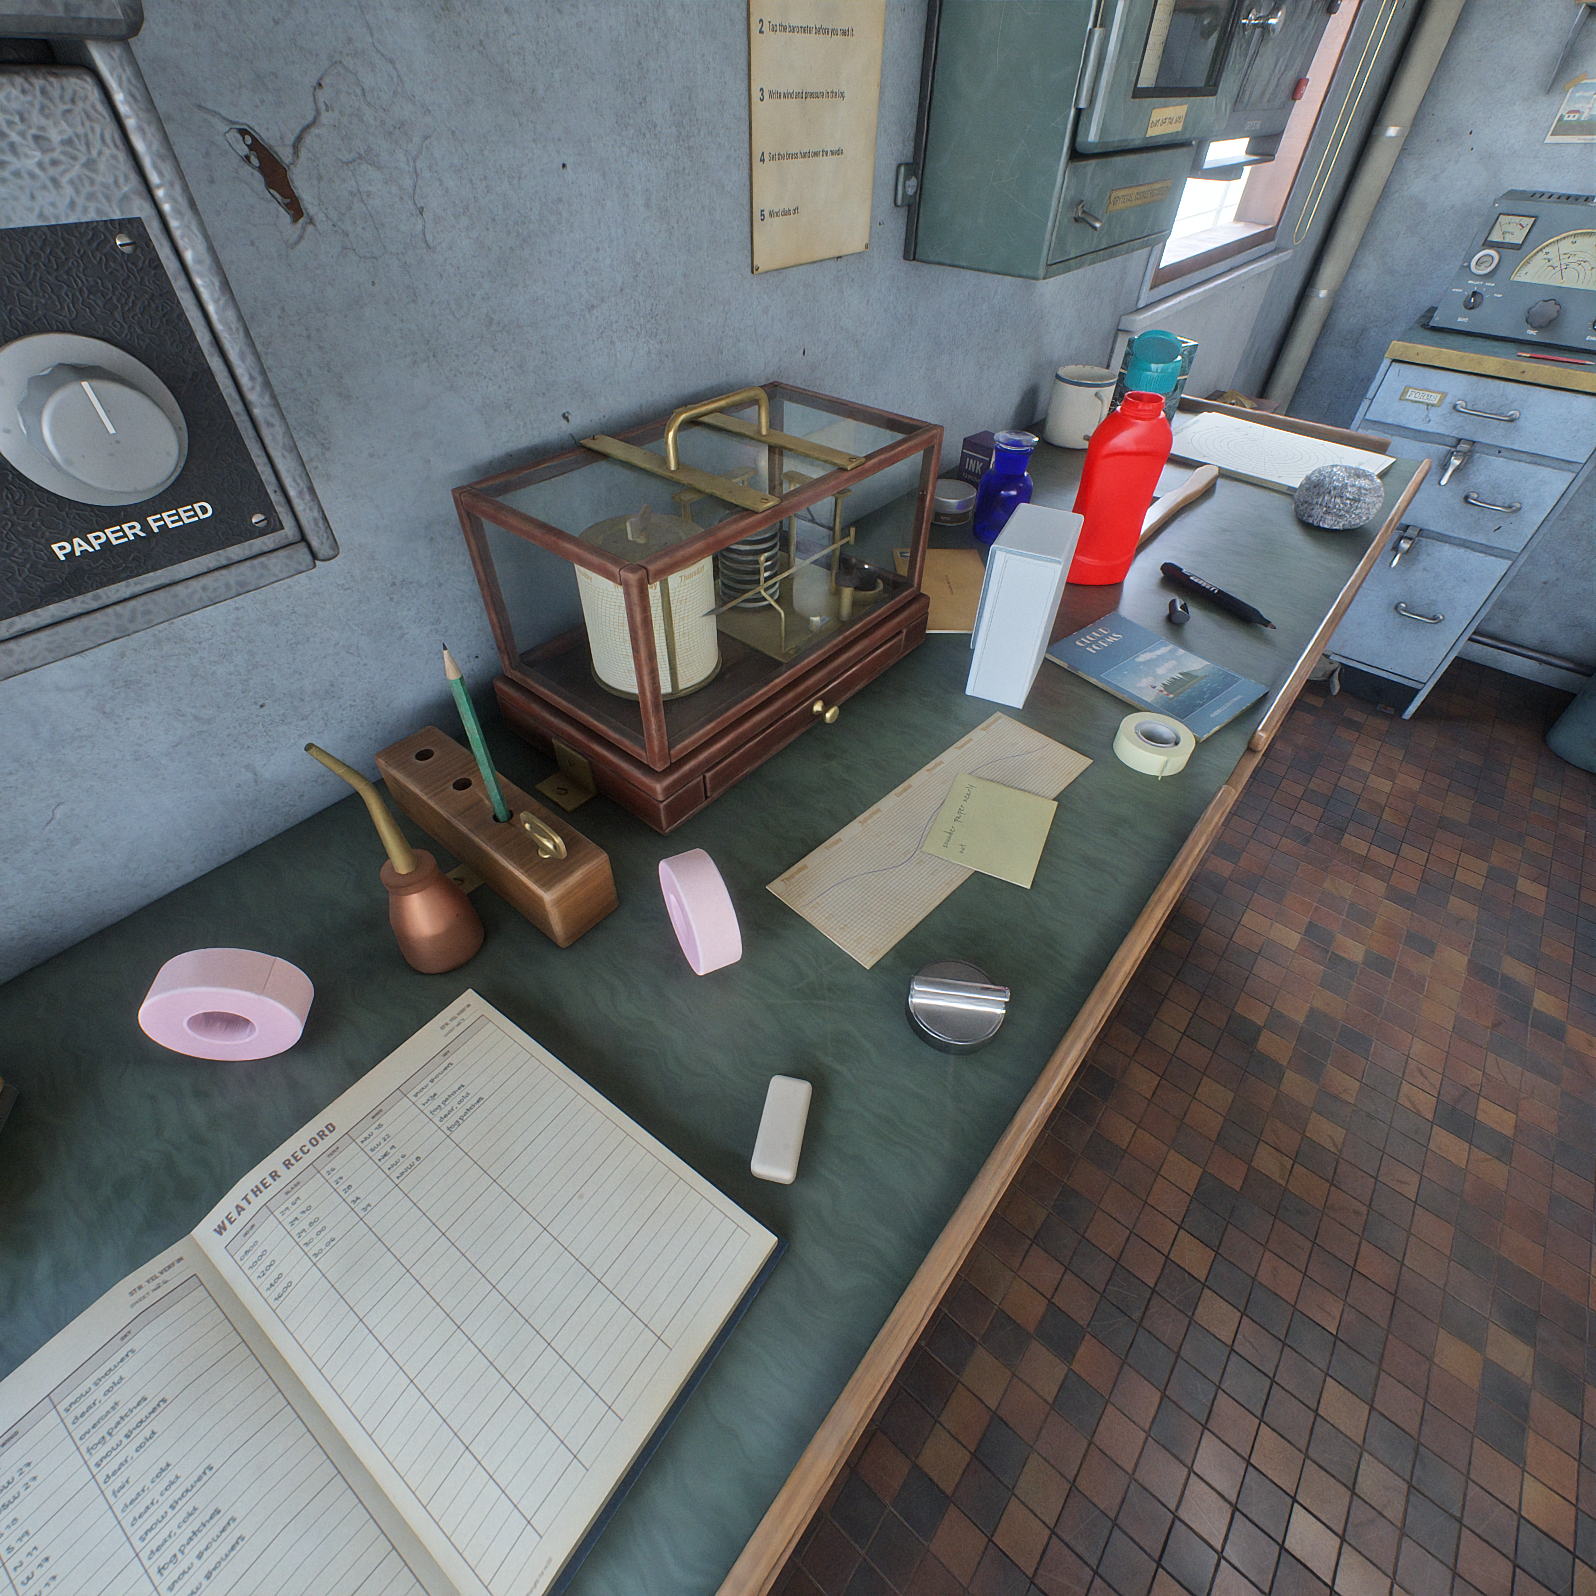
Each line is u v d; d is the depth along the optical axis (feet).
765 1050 1.365
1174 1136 4.202
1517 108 5.734
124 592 0.881
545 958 1.497
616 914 1.577
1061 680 2.209
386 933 1.533
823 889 1.629
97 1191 1.178
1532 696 7.271
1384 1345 3.525
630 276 1.774
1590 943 5.194
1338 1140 4.202
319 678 1.641
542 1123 1.224
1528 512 5.696
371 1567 0.866
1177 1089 4.397
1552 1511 3.125
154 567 0.891
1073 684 2.196
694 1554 0.902
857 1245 1.142
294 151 1.225
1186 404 3.995
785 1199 1.186
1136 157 2.373
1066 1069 1.290
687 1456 0.966
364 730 1.777
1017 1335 3.529
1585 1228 3.900
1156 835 1.767
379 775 1.862
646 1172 1.174
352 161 1.287
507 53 1.387
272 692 1.579
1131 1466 3.204
